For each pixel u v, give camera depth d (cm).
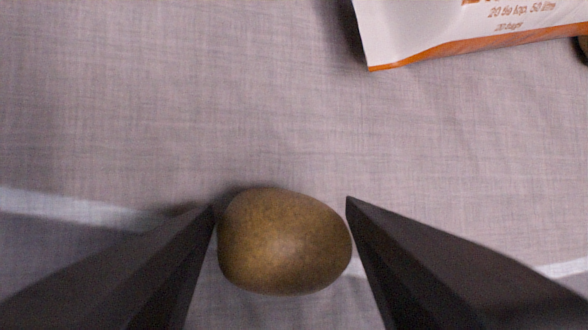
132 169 13.0
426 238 7.9
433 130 17.9
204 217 11.5
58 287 6.4
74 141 12.4
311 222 10.3
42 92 12.2
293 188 15.0
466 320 5.4
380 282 9.5
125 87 13.2
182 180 13.5
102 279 6.7
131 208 12.8
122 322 6.6
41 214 11.9
